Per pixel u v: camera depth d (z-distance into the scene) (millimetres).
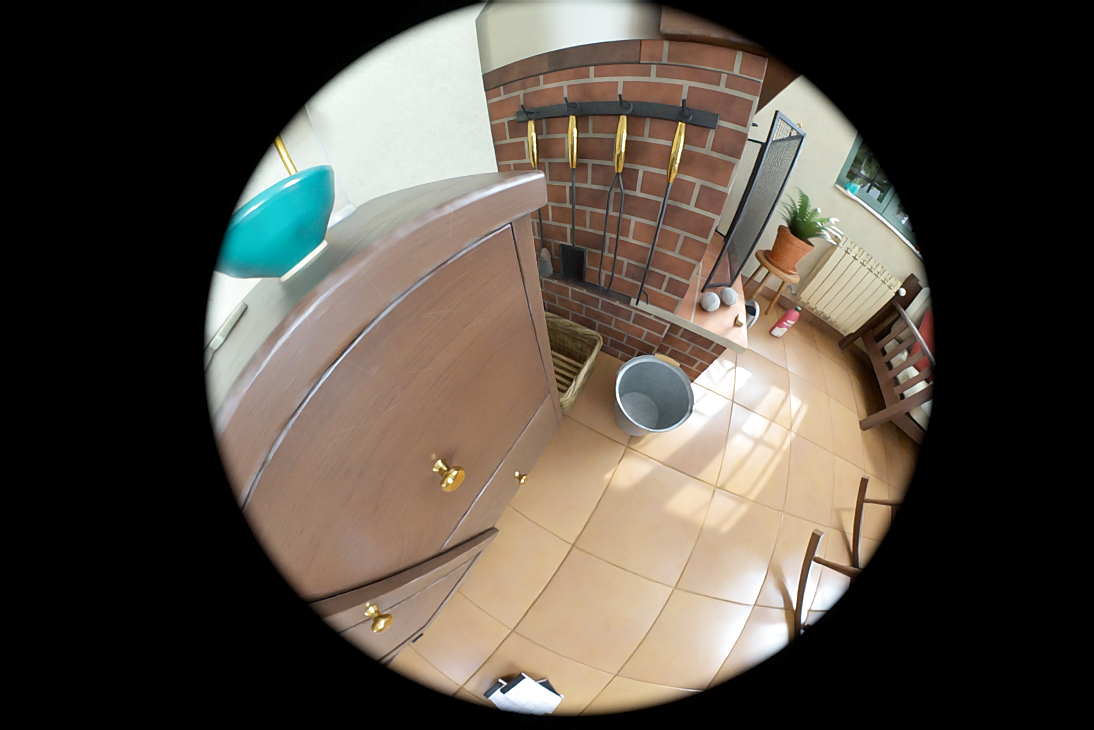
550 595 408
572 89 235
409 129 223
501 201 102
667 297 550
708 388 819
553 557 488
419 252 77
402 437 117
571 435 732
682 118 207
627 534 525
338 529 69
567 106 241
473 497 273
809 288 867
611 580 435
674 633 287
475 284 131
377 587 95
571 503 594
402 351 100
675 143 231
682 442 695
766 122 453
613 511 574
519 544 511
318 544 52
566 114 282
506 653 260
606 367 895
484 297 144
